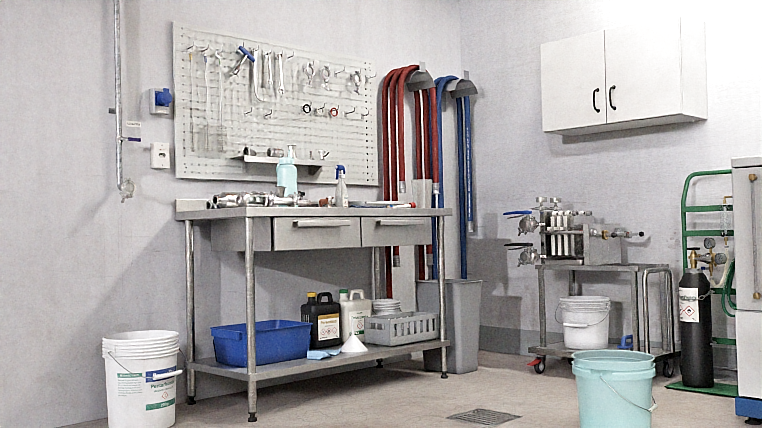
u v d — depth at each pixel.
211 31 3.744
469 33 5.049
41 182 3.191
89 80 3.346
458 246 5.017
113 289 3.387
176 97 3.600
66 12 3.289
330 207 3.485
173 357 3.169
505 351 4.835
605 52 3.999
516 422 3.085
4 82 3.106
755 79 3.750
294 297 4.074
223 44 3.824
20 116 3.143
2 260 3.076
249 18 3.937
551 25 4.591
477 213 4.999
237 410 3.414
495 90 4.893
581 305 4.004
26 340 3.129
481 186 4.975
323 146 4.210
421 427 3.039
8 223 3.097
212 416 3.313
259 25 3.979
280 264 4.018
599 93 4.023
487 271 4.939
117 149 3.379
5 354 3.073
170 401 3.150
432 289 4.236
